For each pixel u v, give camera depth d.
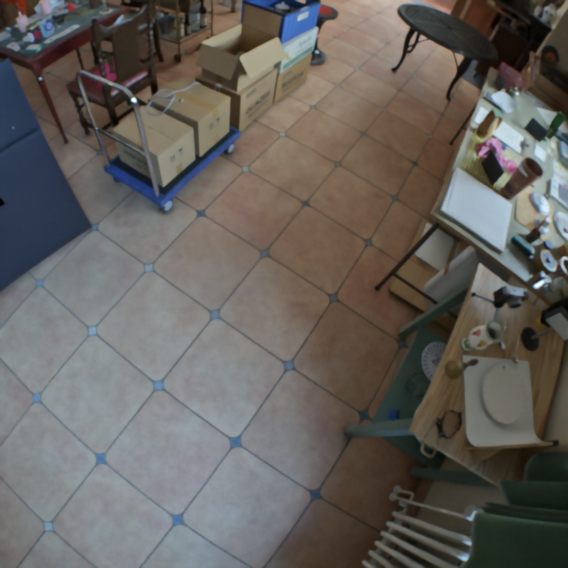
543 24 1.966
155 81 1.930
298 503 1.425
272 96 2.380
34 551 1.192
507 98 1.586
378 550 1.201
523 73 2.299
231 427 1.544
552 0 1.972
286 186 2.133
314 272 1.904
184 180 1.880
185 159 1.855
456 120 2.680
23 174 1.275
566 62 2.057
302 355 1.711
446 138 2.539
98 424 1.486
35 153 1.245
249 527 1.365
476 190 1.256
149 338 1.677
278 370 1.671
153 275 1.814
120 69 1.644
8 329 1.614
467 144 1.406
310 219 2.045
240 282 1.843
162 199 1.815
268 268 1.888
